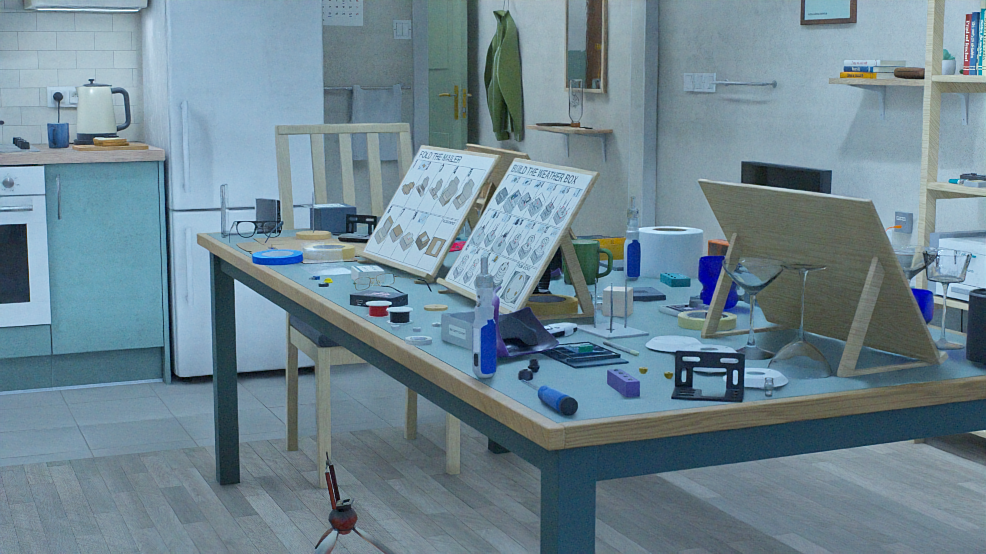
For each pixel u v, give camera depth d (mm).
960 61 4804
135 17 5736
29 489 4063
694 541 3637
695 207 6478
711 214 6354
